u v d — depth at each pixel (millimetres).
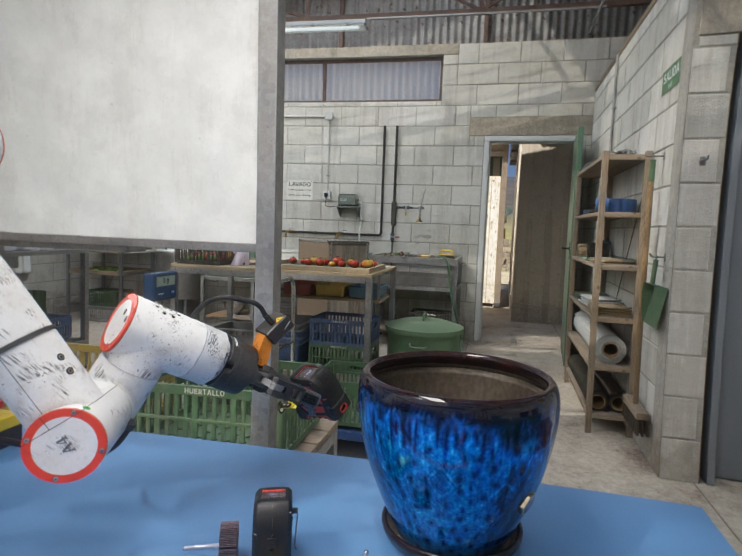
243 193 1120
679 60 2706
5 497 833
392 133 5766
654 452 2765
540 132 5454
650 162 2865
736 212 2629
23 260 5816
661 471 2685
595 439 3142
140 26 1143
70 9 1173
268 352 829
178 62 1131
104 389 666
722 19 2509
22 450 585
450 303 5753
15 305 594
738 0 2494
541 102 5437
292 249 5999
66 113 1193
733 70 2518
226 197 1128
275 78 1073
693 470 2655
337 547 719
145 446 1013
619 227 3864
